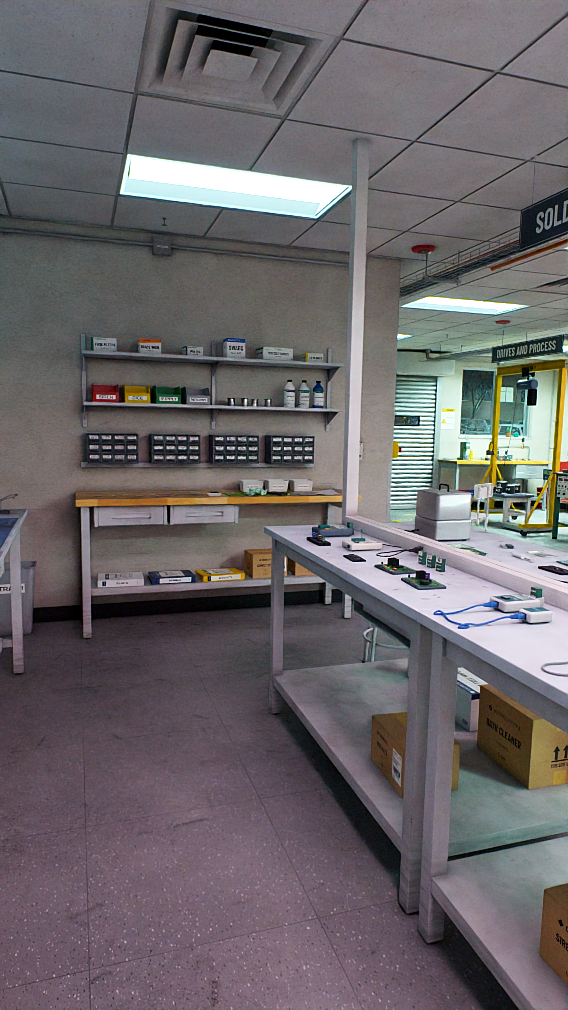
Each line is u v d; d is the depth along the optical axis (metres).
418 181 3.396
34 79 2.458
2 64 2.358
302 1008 1.544
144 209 3.924
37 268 4.208
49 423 4.347
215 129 2.844
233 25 2.455
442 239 4.424
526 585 1.857
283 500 4.388
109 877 1.976
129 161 3.231
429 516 2.755
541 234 3.023
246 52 2.457
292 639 4.221
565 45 2.176
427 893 1.725
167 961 1.672
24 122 2.813
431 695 1.685
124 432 4.502
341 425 4.986
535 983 1.388
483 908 1.603
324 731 2.520
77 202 3.823
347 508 3.113
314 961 1.680
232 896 1.907
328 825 2.256
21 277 4.186
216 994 1.577
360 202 2.943
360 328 3.019
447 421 11.267
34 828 2.208
